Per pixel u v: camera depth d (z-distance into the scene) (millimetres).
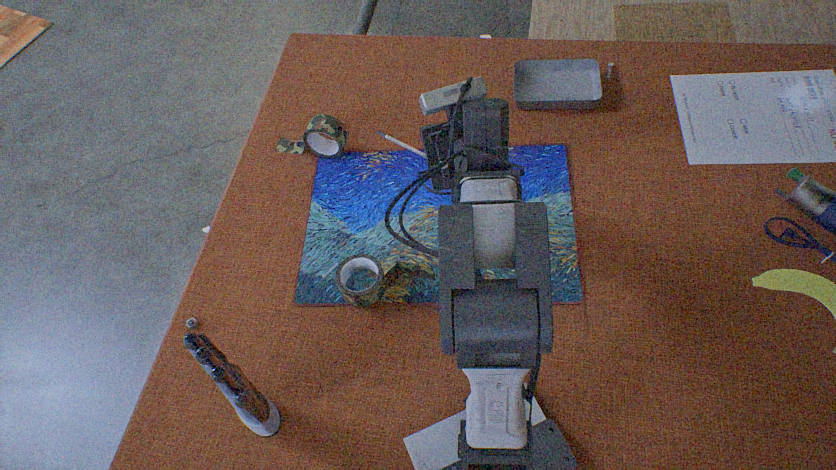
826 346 875
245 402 713
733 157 1068
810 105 1111
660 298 941
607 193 1057
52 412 1909
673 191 1045
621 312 936
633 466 816
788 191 1020
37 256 2250
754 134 1090
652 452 823
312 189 1130
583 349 910
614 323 927
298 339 971
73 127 2606
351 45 1344
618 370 888
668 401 857
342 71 1302
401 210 688
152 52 2825
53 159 2515
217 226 1112
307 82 1295
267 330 986
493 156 750
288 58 1344
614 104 1166
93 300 2118
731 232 990
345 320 980
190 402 934
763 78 1159
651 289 951
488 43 1299
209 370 731
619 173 1077
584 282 970
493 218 541
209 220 2253
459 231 515
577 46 1263
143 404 940
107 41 2906
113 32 2939
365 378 923
